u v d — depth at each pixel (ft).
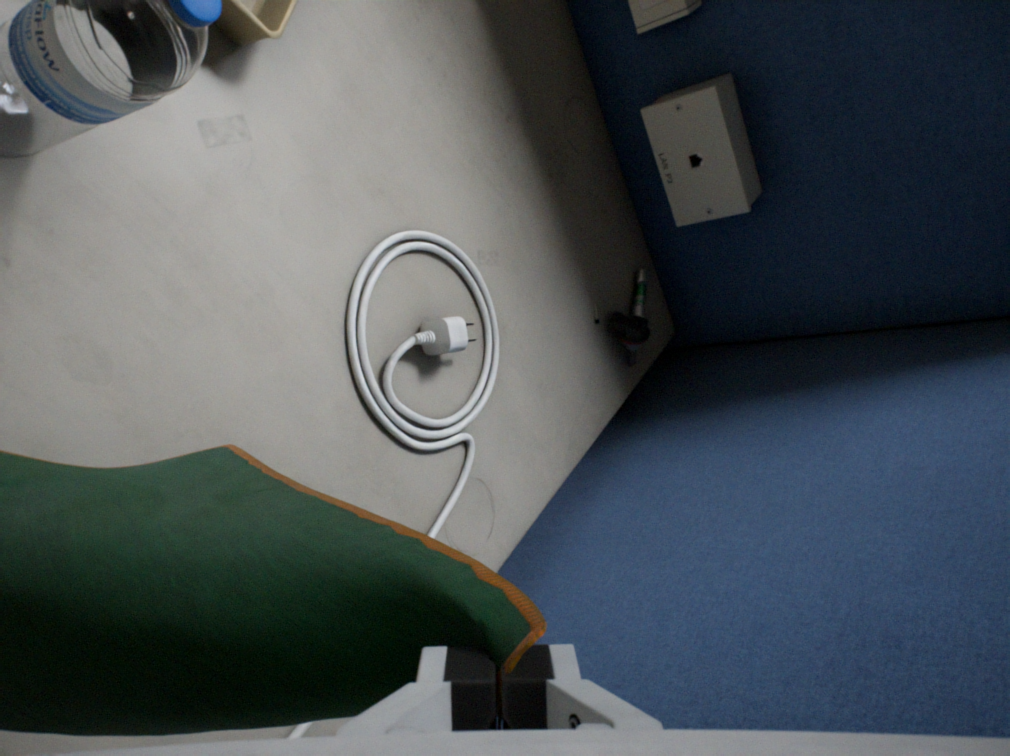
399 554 0.670
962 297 2.633
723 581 2.085
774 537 2.153
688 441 2.685
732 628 1.946
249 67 1.805
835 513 2.149
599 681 1.960
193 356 1.655
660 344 3.098
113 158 1.568
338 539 0.726
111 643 0.744
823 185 2.657
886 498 2.130
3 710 0.875
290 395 1.820
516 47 2.534
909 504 2.085
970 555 1.888
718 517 2.302
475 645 0.586
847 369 2.704
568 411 2.618
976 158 2.421
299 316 1.852
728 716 1.753
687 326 3.179
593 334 2.758
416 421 2.083
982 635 1.710
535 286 2.530
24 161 1.456
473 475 2.256
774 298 2.938
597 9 2.730
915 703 1.636
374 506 1.981
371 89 2.068
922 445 2.256
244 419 1.731
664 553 2.256
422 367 2.134
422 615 0.612
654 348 3.062
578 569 2.336
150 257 1.605
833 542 2.064
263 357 1.775
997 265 2.539
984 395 2.345
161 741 1.570
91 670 0.761
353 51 2.032
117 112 1.204
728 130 2.561
